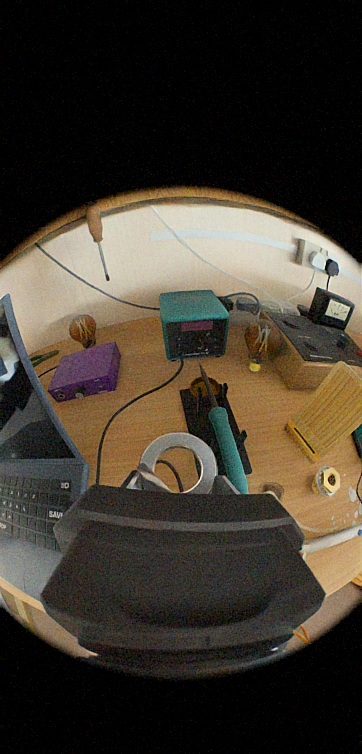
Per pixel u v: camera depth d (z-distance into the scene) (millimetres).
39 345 439
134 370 325
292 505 198
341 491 194
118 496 74
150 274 332
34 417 167
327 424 194
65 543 62
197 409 246
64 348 402
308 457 219
